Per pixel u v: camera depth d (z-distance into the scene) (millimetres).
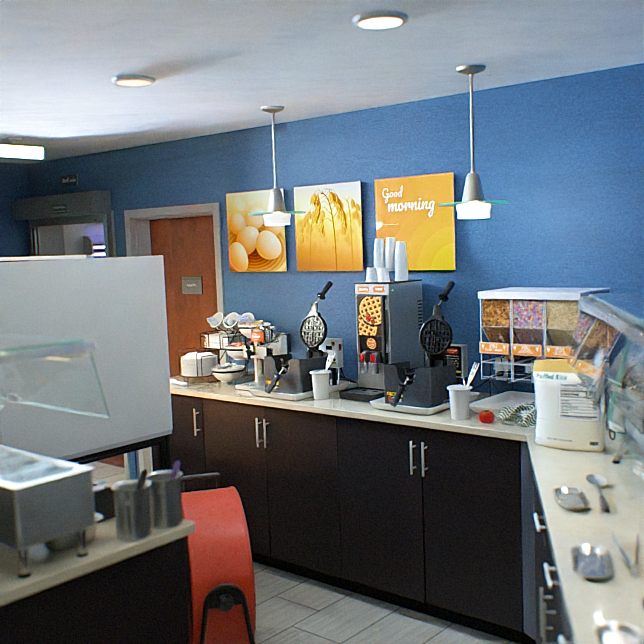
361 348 4365
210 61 3305
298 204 4993
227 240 5455
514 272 4159
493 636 3715
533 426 3514
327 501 4161
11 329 3582
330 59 3348
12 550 2289
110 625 2276
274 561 4578
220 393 4591
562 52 3386
